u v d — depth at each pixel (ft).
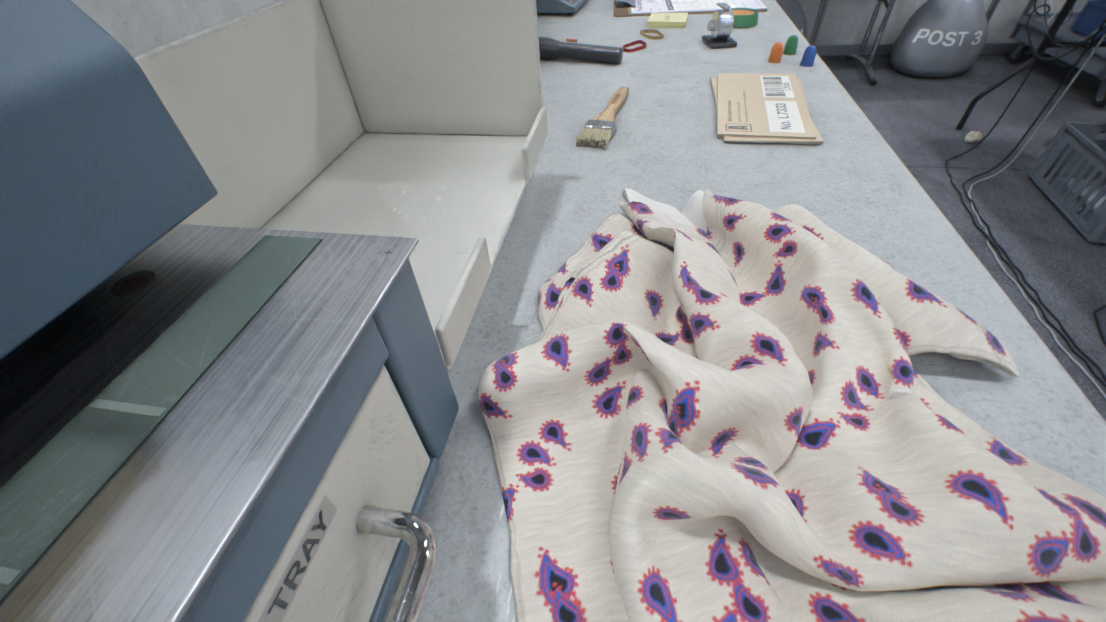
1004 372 0.985
